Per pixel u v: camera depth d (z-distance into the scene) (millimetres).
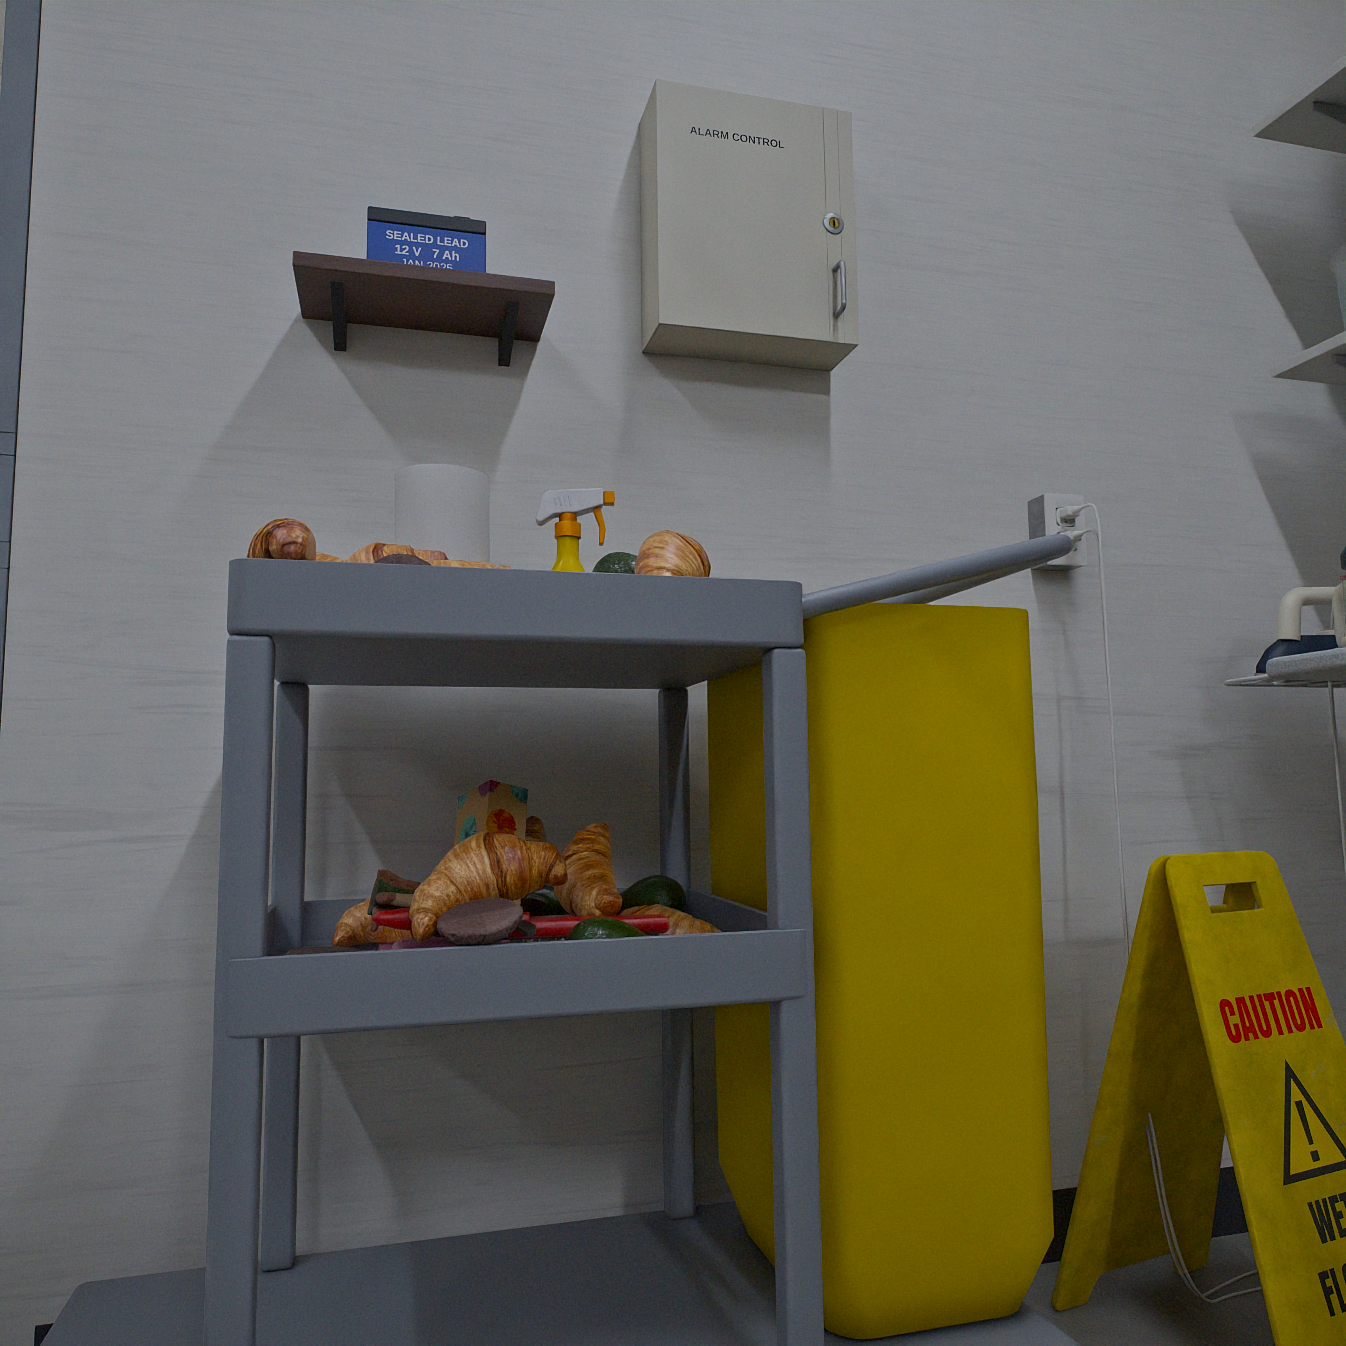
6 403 1289
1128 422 1741
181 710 1308
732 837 1251
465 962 886
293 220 1411
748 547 1535
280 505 1366
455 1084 1347
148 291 1352
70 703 1276
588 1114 1387
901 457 1620
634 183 1550
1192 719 1711
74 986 1245
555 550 1458
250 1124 831
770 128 1503
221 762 1314
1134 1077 1377
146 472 1327
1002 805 1089
